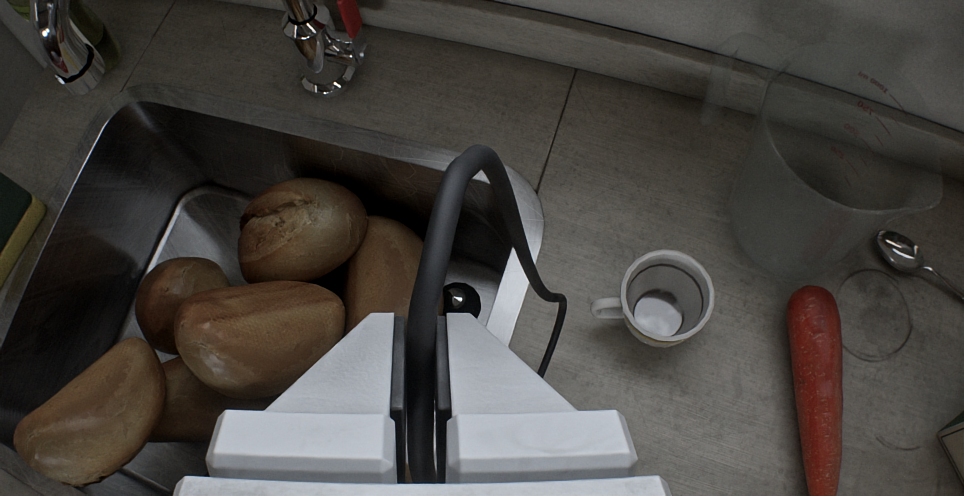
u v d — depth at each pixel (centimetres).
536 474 9.9
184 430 60.5
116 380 52.6
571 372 51.3
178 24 67.1
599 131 58.0
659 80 57.7
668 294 51.9
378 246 64.0
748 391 49.4
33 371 60.8
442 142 59.0
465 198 60.7
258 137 63.3
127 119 65.4
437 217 13.4
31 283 58.8
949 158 51.1
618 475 10.0
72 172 61.9
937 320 49.4
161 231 75.8
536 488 8.9
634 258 53.9
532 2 56.4
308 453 9.7
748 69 53.1
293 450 9.8
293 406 11.1
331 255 62.3
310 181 64.0
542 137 58.3
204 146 68.9
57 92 66.1
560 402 11.4
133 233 71.4
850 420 47.6
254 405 60.7
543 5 56.3
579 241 54.8
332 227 61.8
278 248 61.5
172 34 66.7
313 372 11.9
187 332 53.0
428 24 61.3
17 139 64.6
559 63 60.4
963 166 51.2
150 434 54.0
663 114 58.0
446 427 11.6
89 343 68.1
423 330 12.8
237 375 54.2
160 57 65.8
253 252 63.5
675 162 56.4
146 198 72.1
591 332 52.2
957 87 45.7
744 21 49.6
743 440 48.2
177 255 75.2
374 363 12.2
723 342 50.9
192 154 71.7
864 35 45.7
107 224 67.2
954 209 52.4
